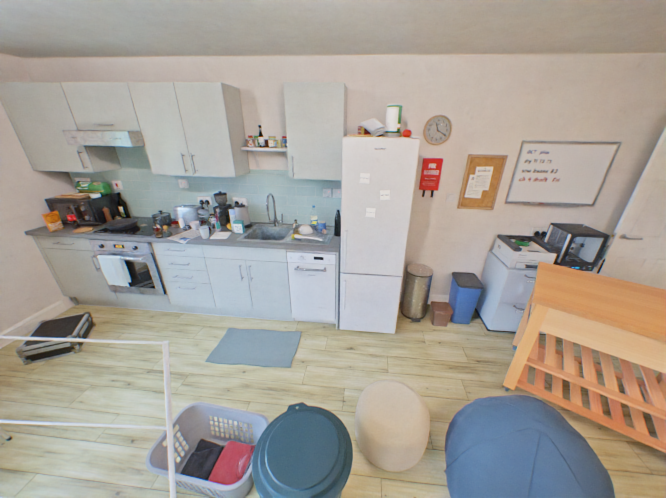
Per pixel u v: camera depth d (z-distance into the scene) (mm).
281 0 1295
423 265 2759
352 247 2240
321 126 2150
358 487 1499
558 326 1657
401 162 1913
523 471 1268
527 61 2091
